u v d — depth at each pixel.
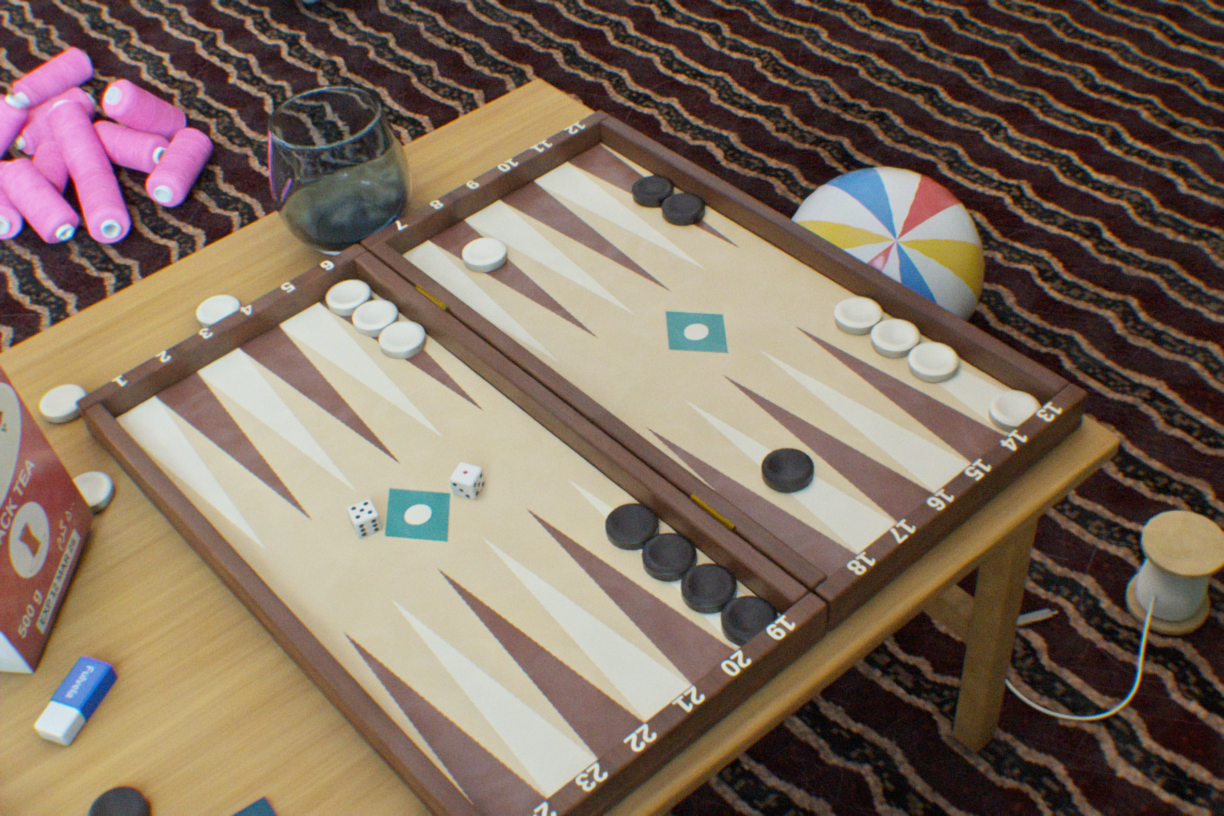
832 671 0.705
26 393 0.891
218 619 0.754
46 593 0.747
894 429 0.797
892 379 0.825
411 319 0.893
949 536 0.752
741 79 1.609
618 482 0.783
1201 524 1.032
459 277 0.921
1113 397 1.223
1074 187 1.427
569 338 0.872
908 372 0.828
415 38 1.731
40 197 1.476
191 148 1.538
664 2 1.741
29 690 0.731
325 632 0.732
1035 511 0.765
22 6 1.883
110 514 0.813
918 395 0.814
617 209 0.957
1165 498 1.141
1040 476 0.776
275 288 0.942
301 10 1.804
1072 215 1.397
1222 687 1.015
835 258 0.877
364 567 0.760
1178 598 1.032
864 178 1.183
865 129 1.524
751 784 0.995
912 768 0.993
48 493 0.747
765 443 0.798
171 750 0.699
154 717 0.713
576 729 0.680
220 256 0.971
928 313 0.836
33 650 0.735
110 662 0.739
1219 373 1.232
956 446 0.785
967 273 1.166
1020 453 0.760
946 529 0.747
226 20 1.804
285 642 0.718
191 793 0.681
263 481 0.810
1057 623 1.067
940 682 1.040
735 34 1.677
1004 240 1.379
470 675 0.706
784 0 1.722
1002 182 1.442
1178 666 1.031
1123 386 1.231
